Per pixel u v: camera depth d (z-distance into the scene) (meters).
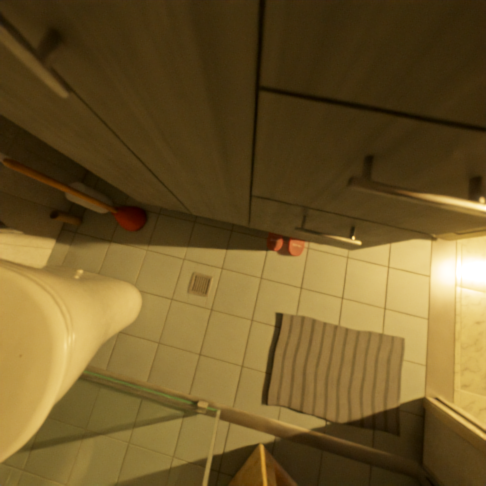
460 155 0.159
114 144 0.285
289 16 0.101
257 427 0.630
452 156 0.162
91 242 0.772
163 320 0.707
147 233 0.776
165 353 0.685
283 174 0.254
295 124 0.169
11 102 0.242
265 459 0.577
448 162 0.170
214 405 0.645
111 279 0.684
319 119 0.158
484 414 0.631
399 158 0.179
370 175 0.179
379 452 0.613
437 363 0.663
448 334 0.681
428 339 0.679
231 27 0.111
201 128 0.204
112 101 0.196
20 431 0.260
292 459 0.615
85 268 0.751
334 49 0.110
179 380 0.666
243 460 0.617
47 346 0.281
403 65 0.110
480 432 0.505
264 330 0.694
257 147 0.213
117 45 0.138
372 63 0.112
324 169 0.222
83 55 0.152
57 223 0.764
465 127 0.137
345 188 0.252
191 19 0.112
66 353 0.291
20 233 0.594
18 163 0.381
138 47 0.136
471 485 0.487
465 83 0.111
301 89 0.137
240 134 0.199
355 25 0.098
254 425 0.632
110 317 0.493
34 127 0.294
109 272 0.747
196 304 0.717
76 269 0.714
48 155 0.679
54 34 0.139
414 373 0.658
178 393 0.656
